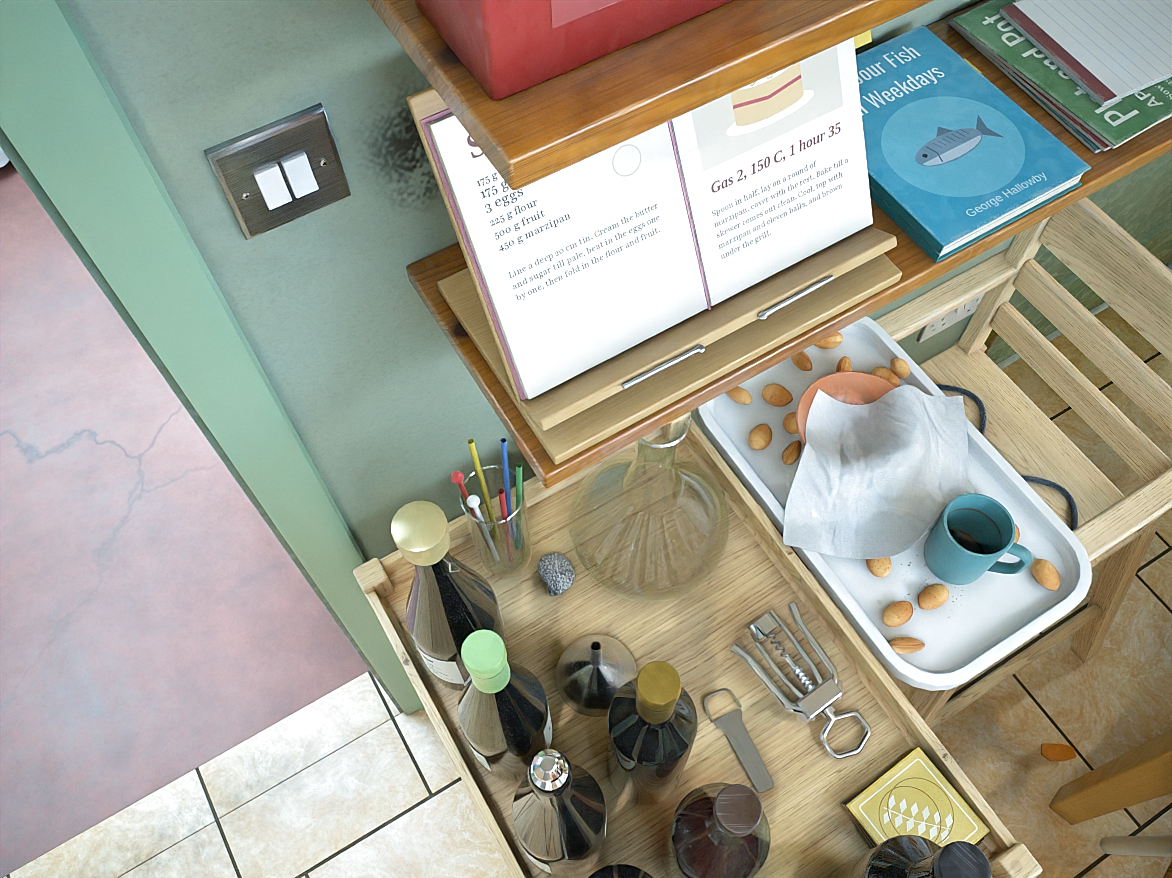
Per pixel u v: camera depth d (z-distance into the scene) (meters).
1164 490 1.123
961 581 1.048
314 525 1.087
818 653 1.026
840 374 1.136
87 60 0.566
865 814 0.945
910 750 0.995
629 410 0.775
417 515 0.778
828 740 1.002
